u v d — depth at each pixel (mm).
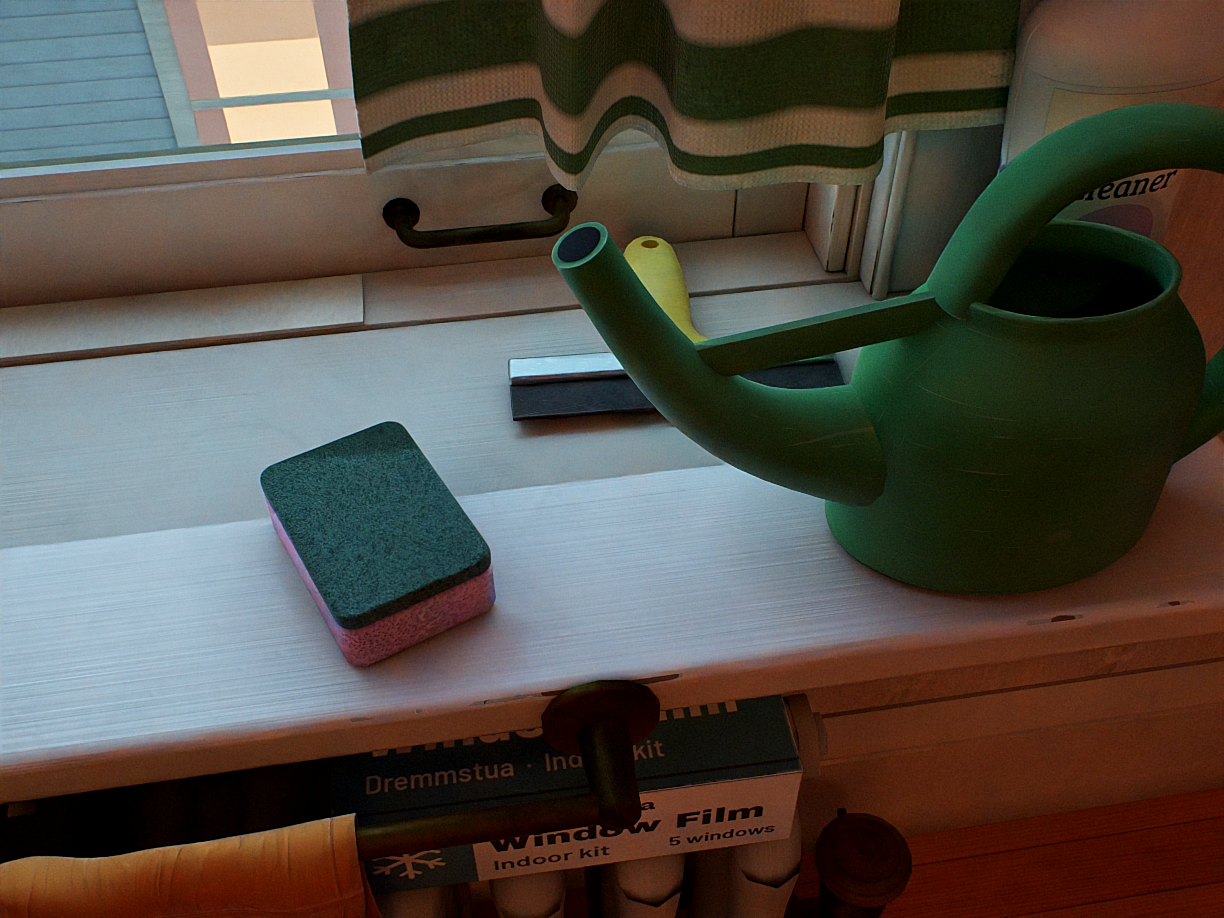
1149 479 468
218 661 473
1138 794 1107
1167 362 437
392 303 636
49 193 600
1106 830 1094
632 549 514
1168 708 1008
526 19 499
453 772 568
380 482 497
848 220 630
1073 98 485
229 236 629
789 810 593
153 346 610
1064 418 430
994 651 493
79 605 493
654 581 501
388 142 508
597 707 462
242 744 454
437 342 612
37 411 576
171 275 639
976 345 429
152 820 621
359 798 558
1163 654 980
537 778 565
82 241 617
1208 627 507
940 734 974
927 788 1033
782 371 586
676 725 586
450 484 541
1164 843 1085
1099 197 518
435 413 575
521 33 504
